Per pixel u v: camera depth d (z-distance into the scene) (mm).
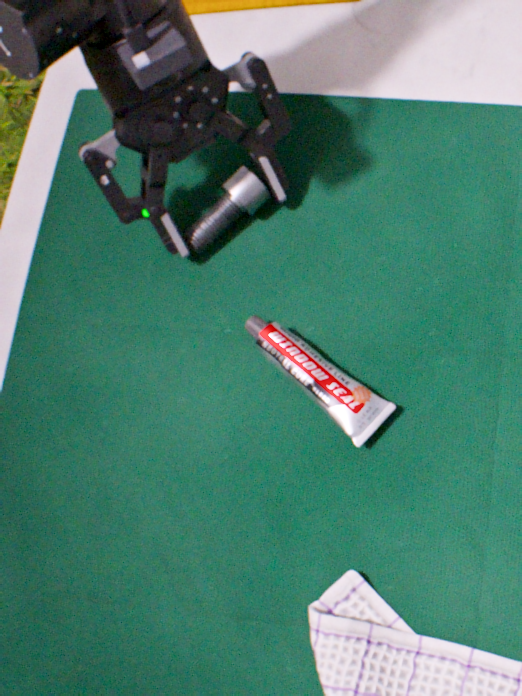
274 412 785
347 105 863
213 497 766
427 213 834
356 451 777
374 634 724
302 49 880
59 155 850
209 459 774
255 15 892
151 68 656
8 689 722
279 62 877
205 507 764
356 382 777
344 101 864
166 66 661
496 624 741
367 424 770
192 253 822
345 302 811
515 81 871
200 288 814
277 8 894
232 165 846
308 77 872
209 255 822
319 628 718
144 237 827
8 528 757
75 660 729
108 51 693
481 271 819
